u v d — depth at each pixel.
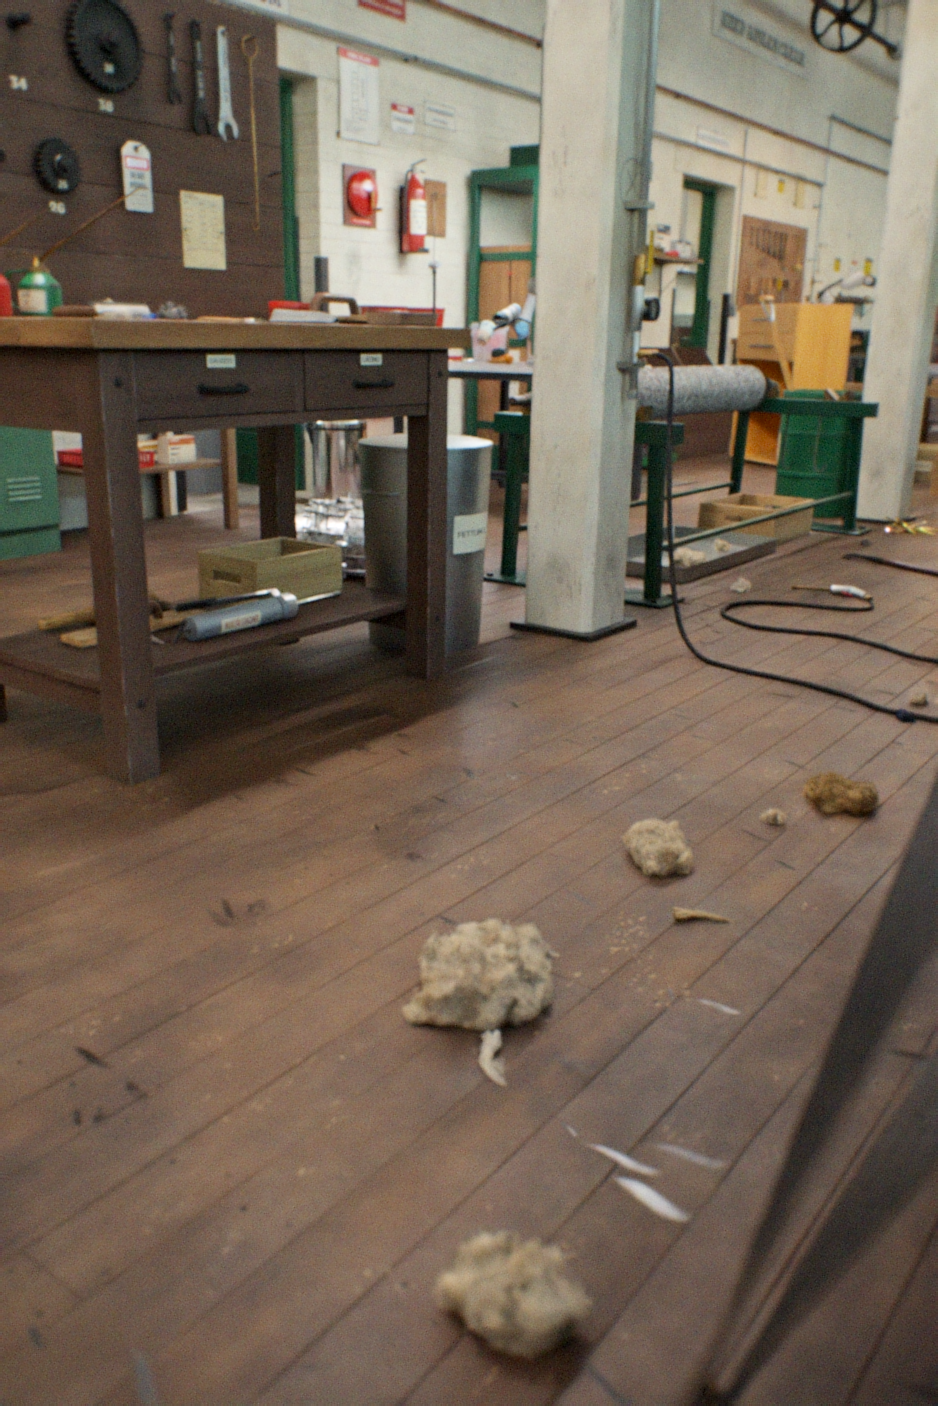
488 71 6.891
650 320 3.267
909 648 3.404
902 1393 0.990
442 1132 1.304
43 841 2.027
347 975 1.620
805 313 7.723
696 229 15.536
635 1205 1.199
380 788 2.291
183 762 2.409
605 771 2.398
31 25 2.439
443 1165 1.252
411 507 2.902
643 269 3.174
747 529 5.094
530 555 3.483
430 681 3.001
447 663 3.170
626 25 2.978
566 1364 1.012
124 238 2.710
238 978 1.608
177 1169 1.240
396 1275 1.105
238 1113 1.330
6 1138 1.283
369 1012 1.532
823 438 5.771
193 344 2.145
